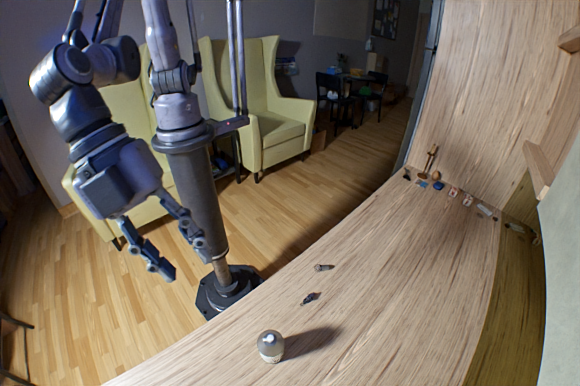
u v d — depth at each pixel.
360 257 0.651
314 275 0.603
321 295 0.551
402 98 5.110
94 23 1.036
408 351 0.408
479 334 0.402
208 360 0.405
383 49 3.682
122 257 1.202
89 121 0.146
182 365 0.388
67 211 1.442
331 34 2.620
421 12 4.020
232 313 0.505
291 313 0.510
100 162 0.152
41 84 0.117
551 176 0.383
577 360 0.069
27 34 0.733
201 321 0.936
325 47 2.675
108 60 0.182
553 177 0.379
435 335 0.428
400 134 2.942
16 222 1.318
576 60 0.306
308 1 2.133
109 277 1.071
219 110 1.790
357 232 0.737
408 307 0.503
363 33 3.053
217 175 1.729
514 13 0.459
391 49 3.893
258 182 1.906
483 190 0.856
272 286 0.574
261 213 1.585
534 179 0.426
